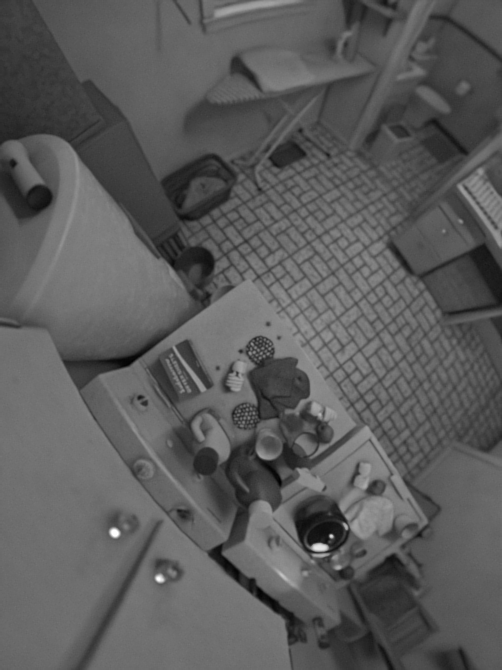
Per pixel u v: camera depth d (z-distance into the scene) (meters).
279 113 1.648
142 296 0.647
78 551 0.155
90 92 0.624
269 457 0.714
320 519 0.668
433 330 1.786
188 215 1.816
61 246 0.307
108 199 0.452
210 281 1.744
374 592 0.905
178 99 1.098
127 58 0.711
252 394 0.843
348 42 0.922
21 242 0.293
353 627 0.764
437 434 1.699
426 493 1.435
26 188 0.259
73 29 0.466
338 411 0.835
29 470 0.172
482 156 0.973
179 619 0.170
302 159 1.930
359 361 1.765
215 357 0.855
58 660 0.066
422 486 1.525
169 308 0.893
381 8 0.665
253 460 0.715
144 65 0.791
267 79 1.002
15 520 0.126
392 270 1.834
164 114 1.147
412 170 1.946
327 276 1.826
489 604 0.502
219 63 0.984
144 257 0.635
